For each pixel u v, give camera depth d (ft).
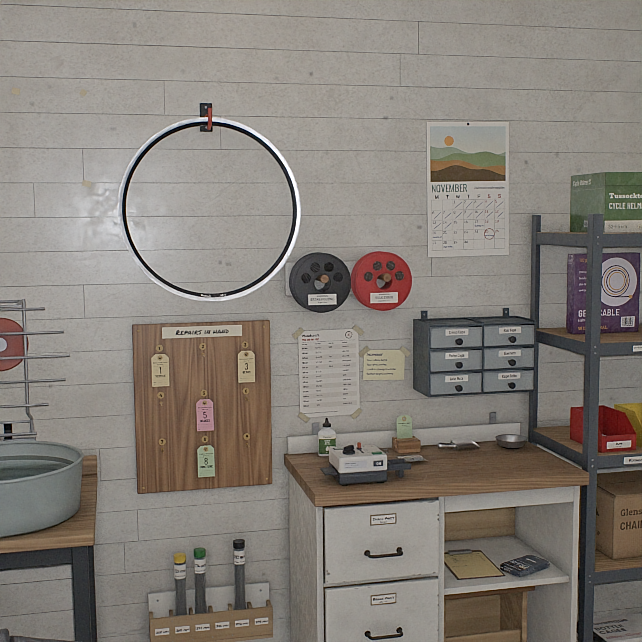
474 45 10.165
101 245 9.498
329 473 8.942
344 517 8.783
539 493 9.289
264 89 9.701
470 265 10.435
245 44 9.605
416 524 8.959
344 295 9.794
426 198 10.231
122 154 9.448
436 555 9.042
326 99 9.860
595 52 10.497
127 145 9.449
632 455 9.527
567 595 9.590
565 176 10.578
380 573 8.929
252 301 9.914
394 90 10.017
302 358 10.099
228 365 9.869
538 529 10.203
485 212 10.397
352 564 8.853
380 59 9.945
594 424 9.382
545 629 10.118
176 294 9.724
